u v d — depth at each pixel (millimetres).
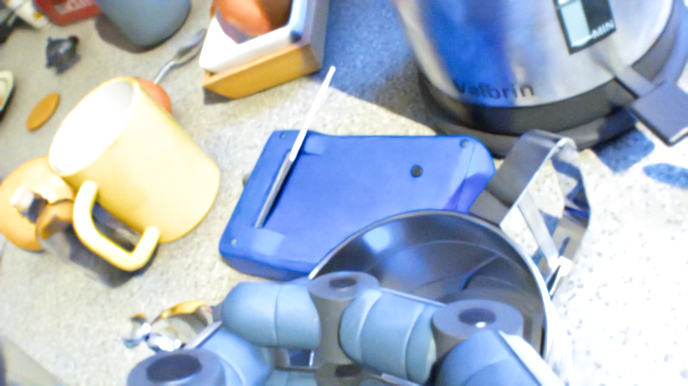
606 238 262
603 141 291
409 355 112
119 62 634
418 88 378
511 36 247
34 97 718
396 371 116
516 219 291
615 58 254
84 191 343
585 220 255
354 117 392
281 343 131
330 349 129
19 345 435
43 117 645
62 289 446
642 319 233
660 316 230
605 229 265
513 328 105
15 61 861
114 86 389
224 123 461
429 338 111
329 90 421
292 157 242
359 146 333
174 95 526
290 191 338
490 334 102
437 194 289
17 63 849
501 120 294
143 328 270
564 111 275
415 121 363
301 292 132
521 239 284
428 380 112
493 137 309
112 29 706
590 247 264
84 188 344
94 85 634
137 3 548
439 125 338
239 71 426
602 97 269
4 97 735
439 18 257
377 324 118
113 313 399
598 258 259
